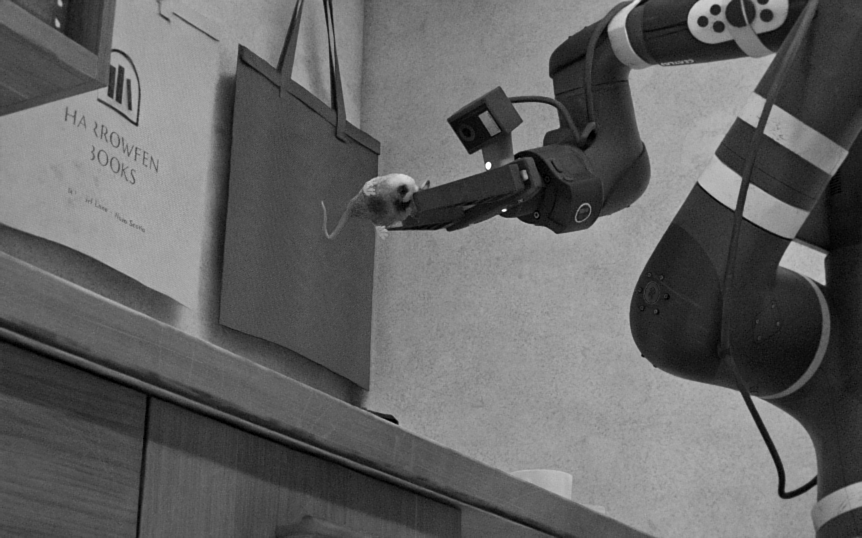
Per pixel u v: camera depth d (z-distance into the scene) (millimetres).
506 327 2190
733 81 2130
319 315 2166
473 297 2233
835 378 1493
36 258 1729
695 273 1404
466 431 2169
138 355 964
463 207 1582
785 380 1493
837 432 1462
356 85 2451
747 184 1301
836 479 1439
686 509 1970
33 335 890
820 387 1503
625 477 2027
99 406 953
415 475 1254
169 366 990
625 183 1649
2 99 1523
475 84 2352
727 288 1359
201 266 2005
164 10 1947
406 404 2233
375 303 2317
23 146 1680
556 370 2128
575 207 1570
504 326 2192
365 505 1215
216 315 2018
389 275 2320
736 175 1384
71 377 934
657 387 2044
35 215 1682
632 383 2064
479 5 2396
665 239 1439
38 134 1706
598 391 2086
